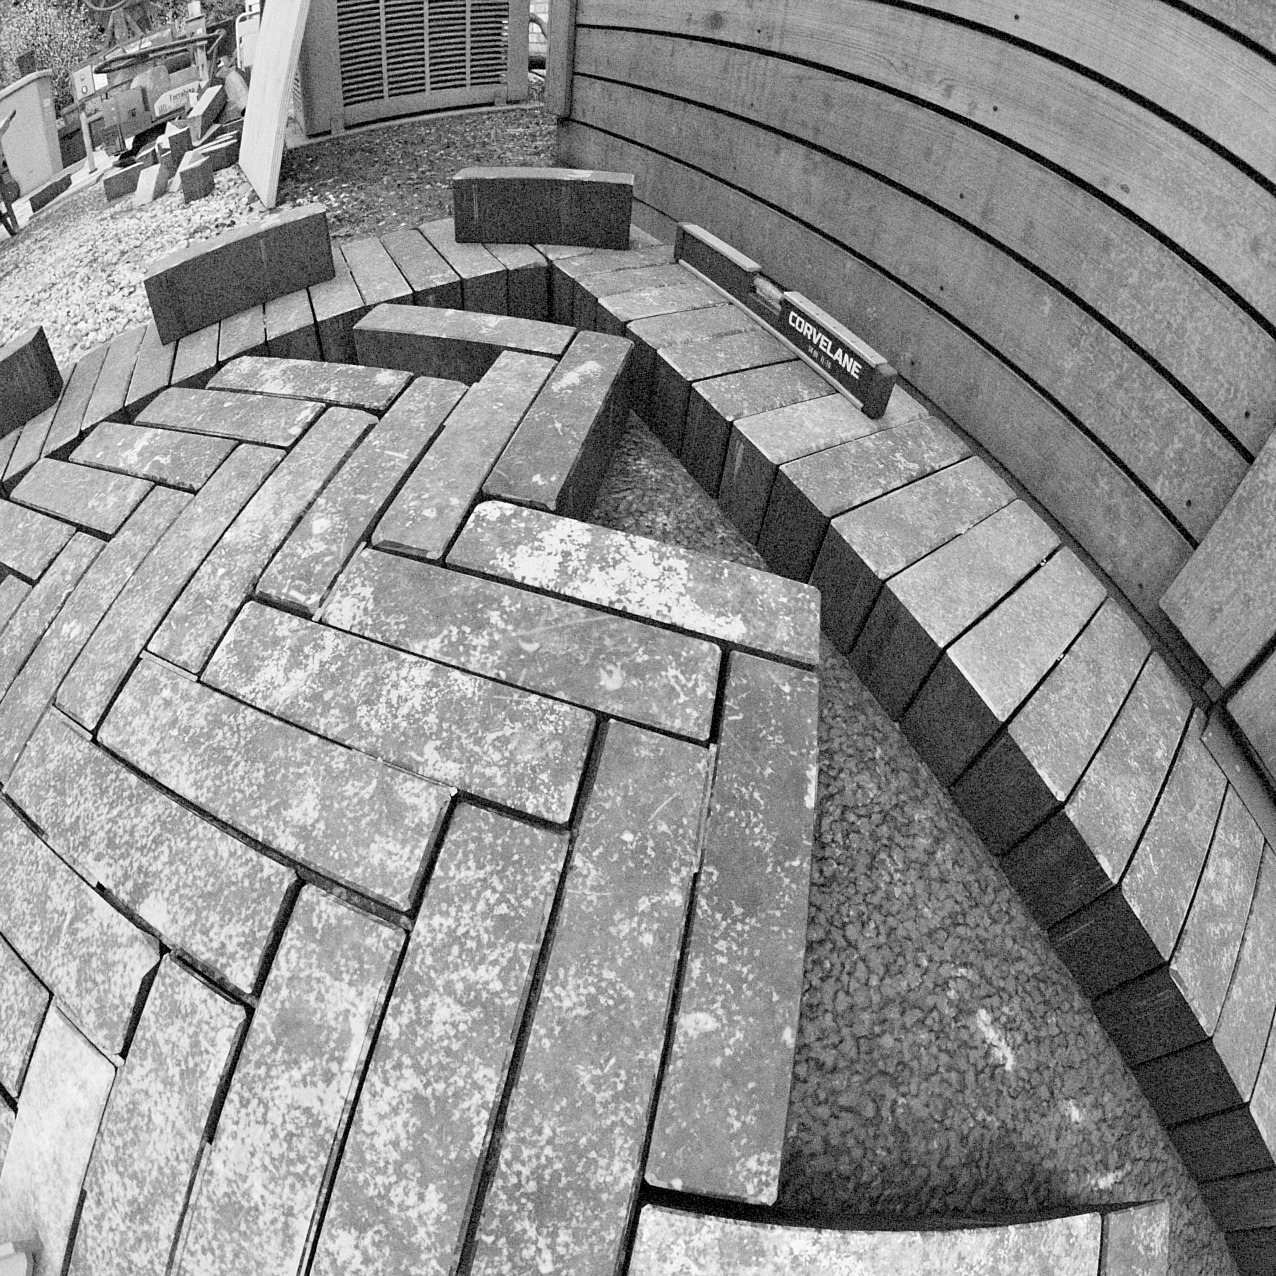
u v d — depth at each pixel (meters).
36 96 1.960
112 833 0.220
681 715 0.305
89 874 0.207
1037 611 0.386
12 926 0.175
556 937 0.235
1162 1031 0.243
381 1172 0.172
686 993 0.228
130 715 0.258
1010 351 0.438
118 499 0.352
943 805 0.379
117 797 0.231
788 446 0.455
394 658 0.303
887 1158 0.251
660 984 0.229
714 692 0.316
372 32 1.104
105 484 0.361
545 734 0.289
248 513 0.355
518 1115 0.193
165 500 0.356
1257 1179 0.164
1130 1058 0.268
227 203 0.873
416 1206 0.167
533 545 0.360
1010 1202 0.231
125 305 0.589
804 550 0.444
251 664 0.289
